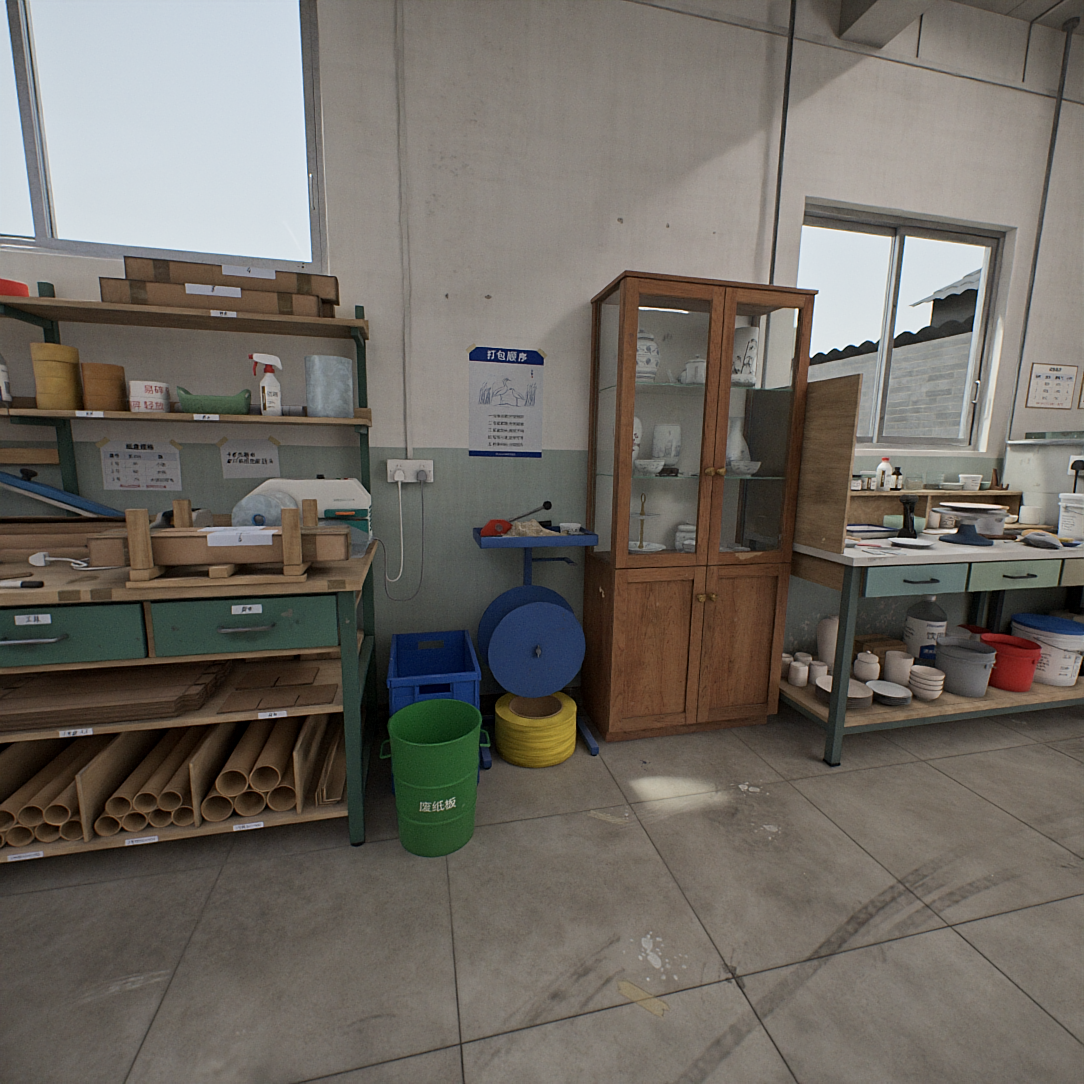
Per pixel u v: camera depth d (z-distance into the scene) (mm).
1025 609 2978
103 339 1788
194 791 1423
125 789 1426
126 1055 1006
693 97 2113
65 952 1208
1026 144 2503
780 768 1963
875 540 2206
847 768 1970
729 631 2119
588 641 2276
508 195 2011
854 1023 1084
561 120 2013
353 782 1511
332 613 1420
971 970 1200
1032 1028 1080
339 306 1938
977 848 1576
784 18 2147
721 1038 1052
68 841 1382
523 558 2251
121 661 1332
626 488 1912
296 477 1995
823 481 1956
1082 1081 989
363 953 1217
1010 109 2454
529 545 1910
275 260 1925
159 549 1321
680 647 2078
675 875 1457
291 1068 990
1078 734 2241
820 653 2456
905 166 2376
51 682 1470
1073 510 2260
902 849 1567
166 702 1380
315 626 1415
